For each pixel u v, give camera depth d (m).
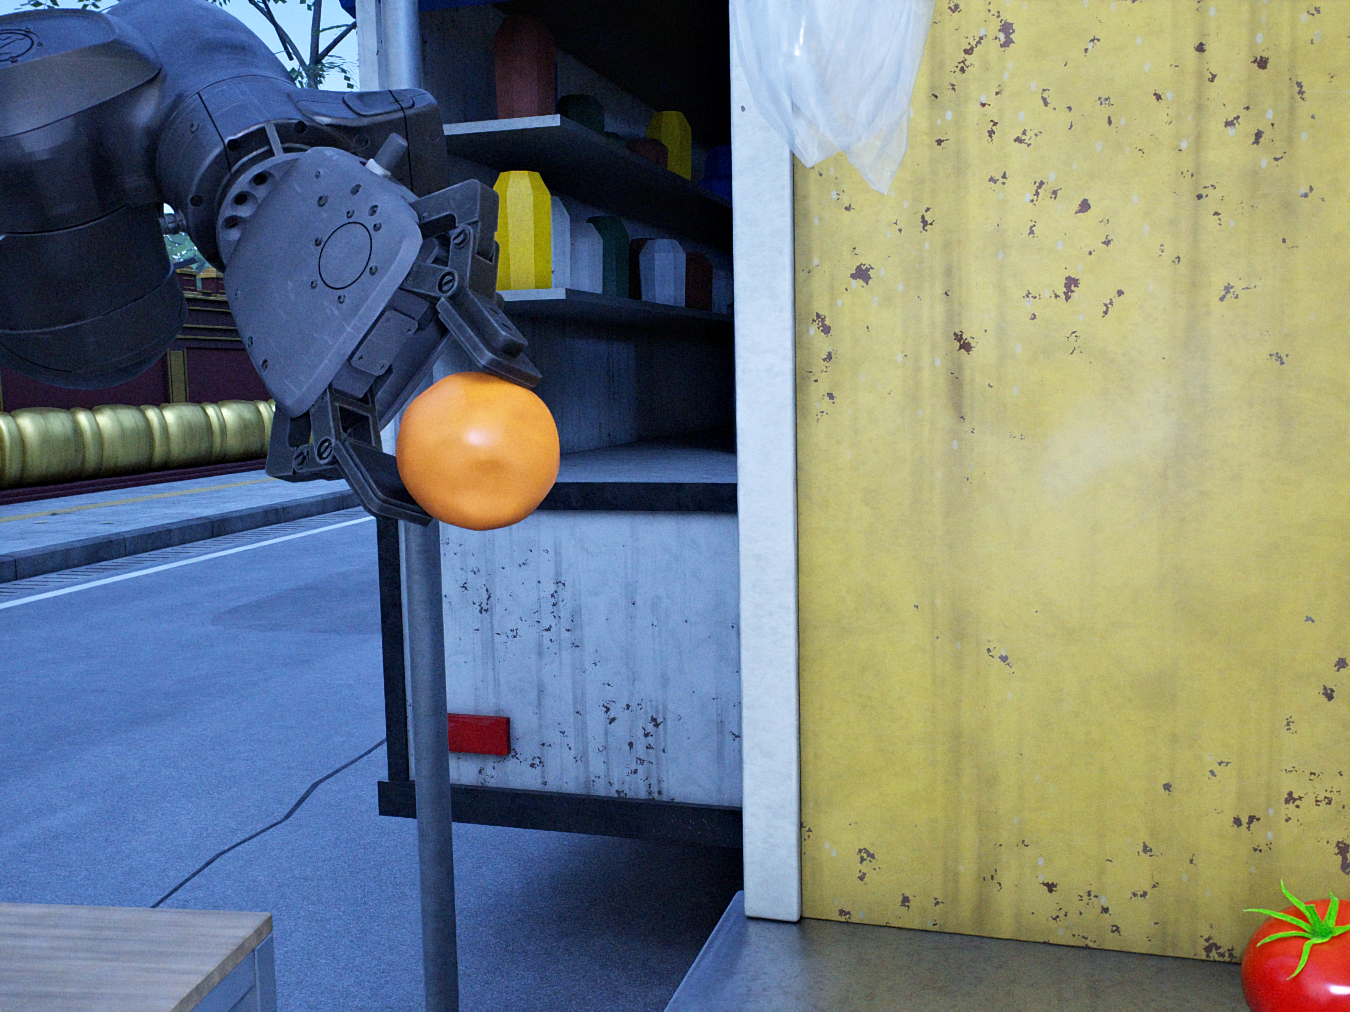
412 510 0.498
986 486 0.659
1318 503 0.613
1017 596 0.660
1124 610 0.645
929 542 0.670
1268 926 0.571
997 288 0.647
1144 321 0.628
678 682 2.280
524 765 2.389
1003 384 0.651
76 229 0.596
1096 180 0.627
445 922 1.534
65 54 0.567
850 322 0.670
